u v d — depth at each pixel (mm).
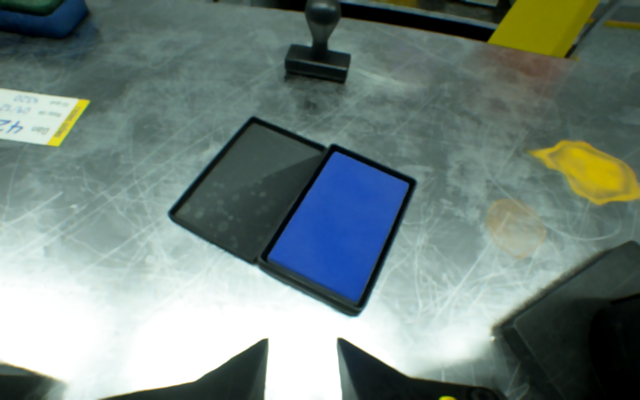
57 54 310
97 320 188
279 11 384
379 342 199
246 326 196
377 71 337
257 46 341
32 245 207
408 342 200
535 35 873
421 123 303
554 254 243
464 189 267
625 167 304
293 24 370
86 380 171
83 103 276
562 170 292
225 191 242
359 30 377
